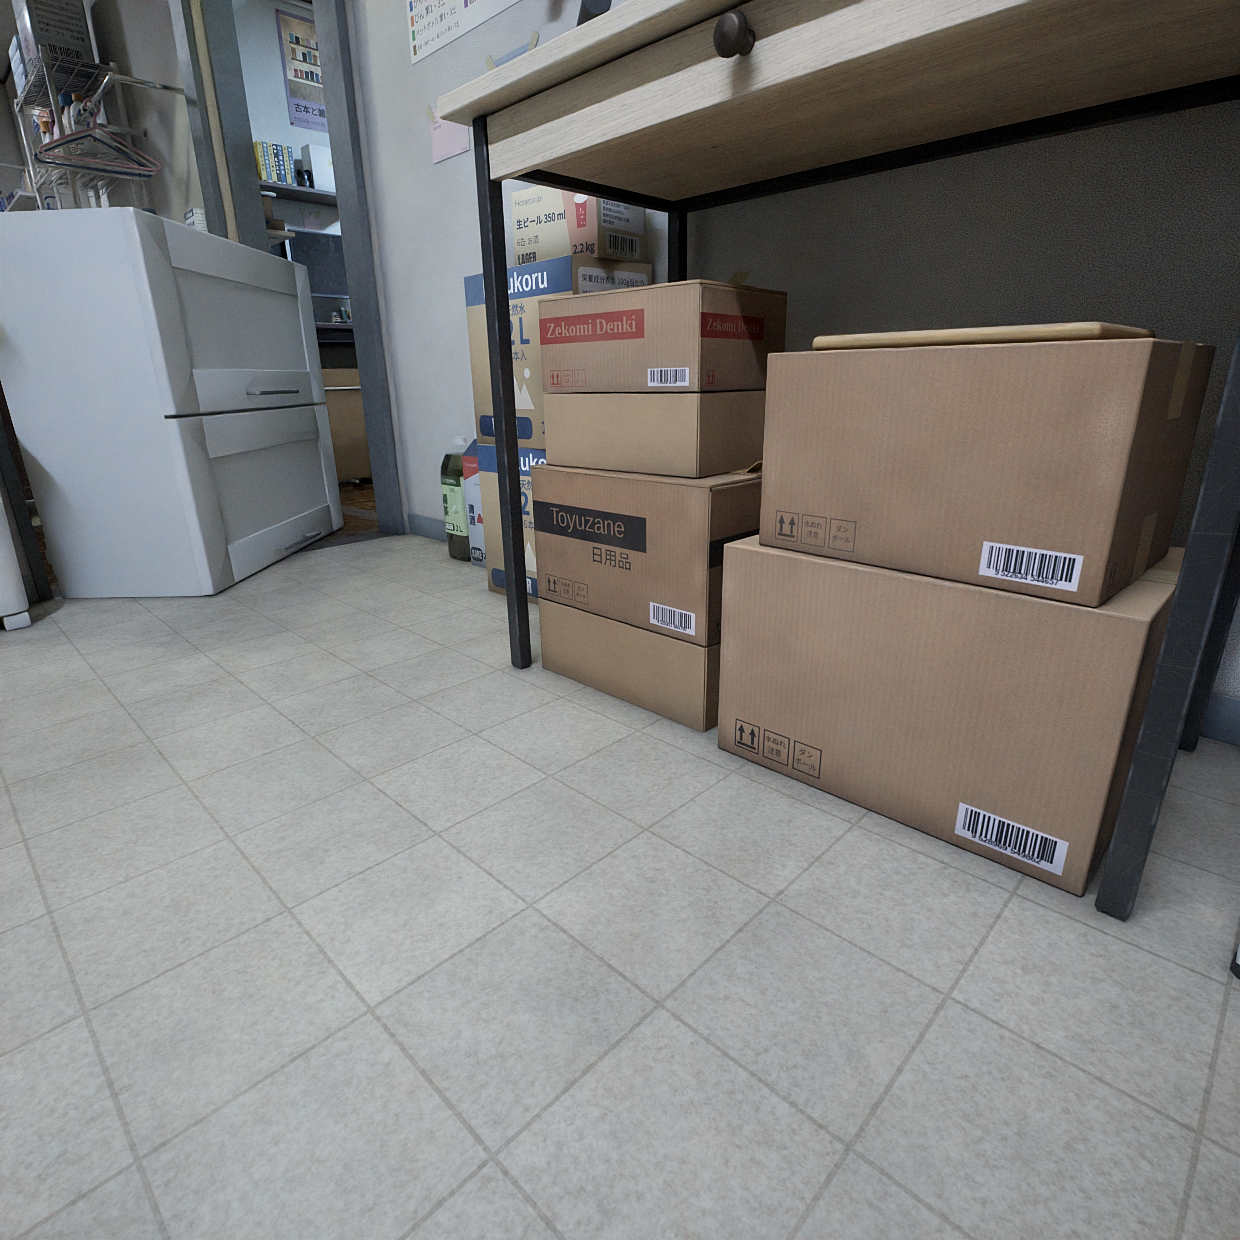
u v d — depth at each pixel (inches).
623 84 28.53
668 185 39.87
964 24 20.14
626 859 26.75
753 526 35.16
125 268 52.58
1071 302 34.19
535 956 22.31
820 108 28.56
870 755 28.66
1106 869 23.02
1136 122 30.83
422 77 63.34
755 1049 19.05
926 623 25.65
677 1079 18.28
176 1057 19.07
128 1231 15.06
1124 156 31.42
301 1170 16.25
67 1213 15.39
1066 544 21.97
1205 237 30.23
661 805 30.08
